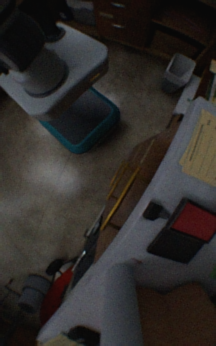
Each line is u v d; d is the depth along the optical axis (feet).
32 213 3.786
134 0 1.617
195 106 0.561
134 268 0.631
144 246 0.617
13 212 3.830
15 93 1.188
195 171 0.567
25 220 3.823
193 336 0.314
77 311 0.689
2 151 3.697
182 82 2.512
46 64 0.912
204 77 1.845
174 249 0.601
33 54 0.726
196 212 0.546
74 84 1.167
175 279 0.627
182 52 2.591
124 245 0.622
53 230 3.789
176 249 0.601
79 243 3.777
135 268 0.631
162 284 0.634
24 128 3.605
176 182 0.587
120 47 3.280
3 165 3.728
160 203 0.597
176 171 0.583
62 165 3.621
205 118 0.546
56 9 2.535
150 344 0.297
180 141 0.576
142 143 2.188
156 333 0.343
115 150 3.523
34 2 0.649
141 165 1.440
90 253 1.853
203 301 0.469
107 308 0.374
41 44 0.711
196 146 0.558
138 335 0.261
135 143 3.484
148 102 3.384
